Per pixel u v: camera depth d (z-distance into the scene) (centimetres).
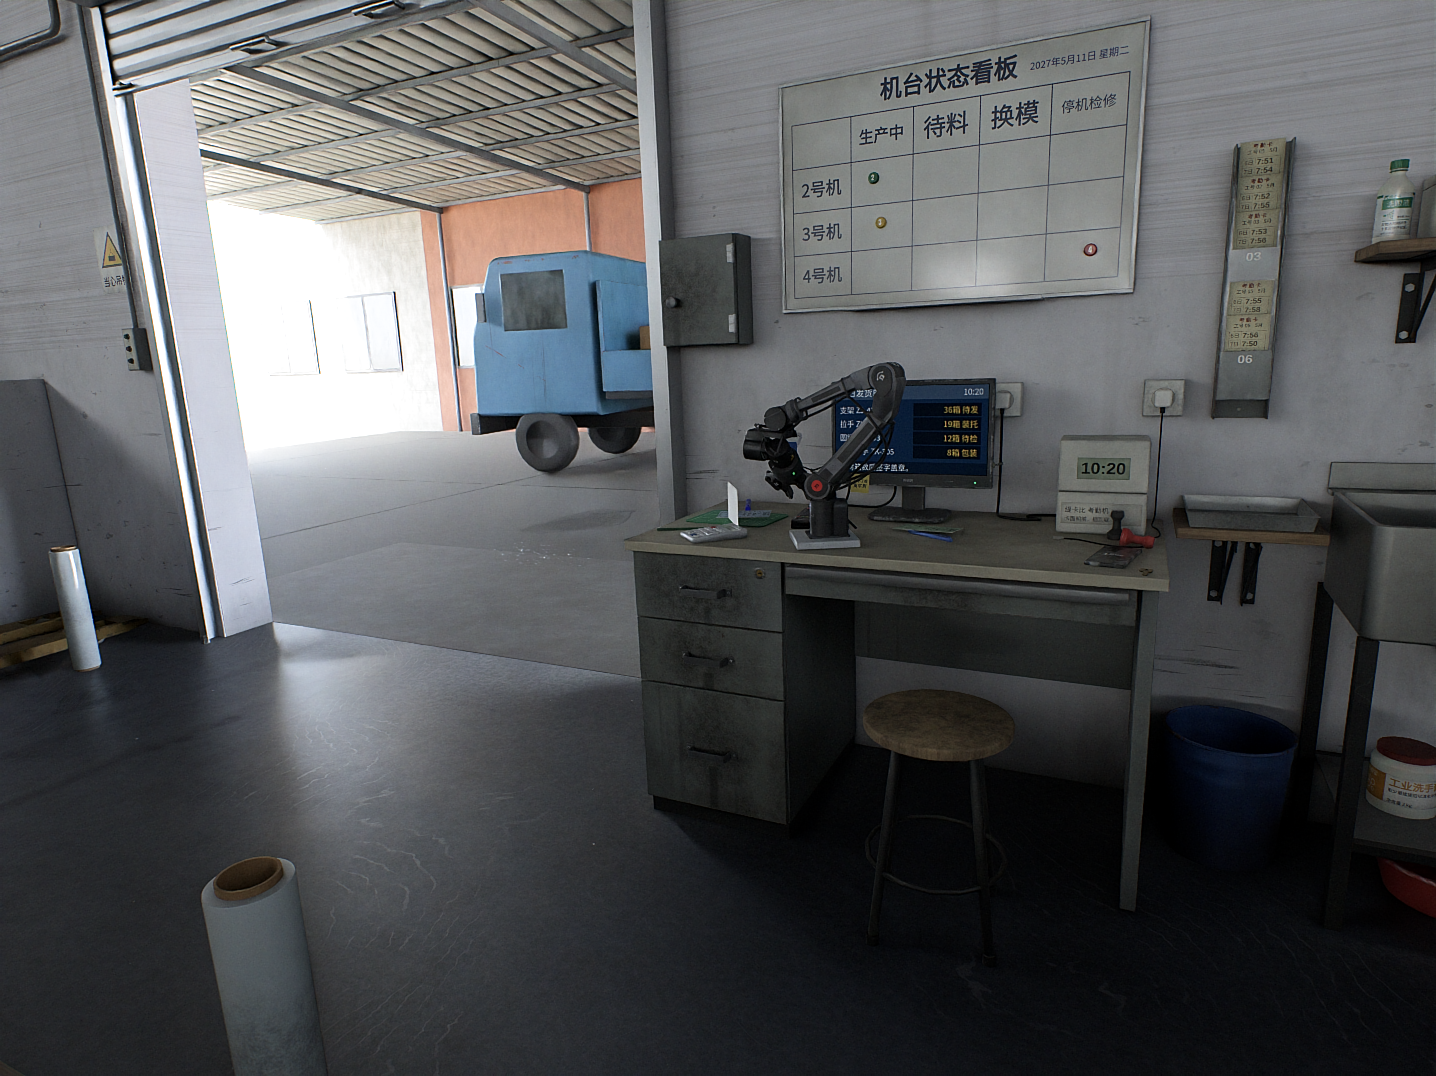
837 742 243.2
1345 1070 140.6
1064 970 165.4
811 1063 146.1
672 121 247.7
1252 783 187.2
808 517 220.9
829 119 227.0
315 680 334.9
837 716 241.7
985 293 218.9
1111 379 211.4
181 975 173.5
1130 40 194.2
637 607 215.7
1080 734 232.7
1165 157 196.9
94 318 389.0
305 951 120.3
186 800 244.7
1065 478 198.0
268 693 323.3
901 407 219.5
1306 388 194.2
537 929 183.3
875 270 229.9
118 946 183.1
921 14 213.1
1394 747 178.9
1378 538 157.1
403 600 443.9
